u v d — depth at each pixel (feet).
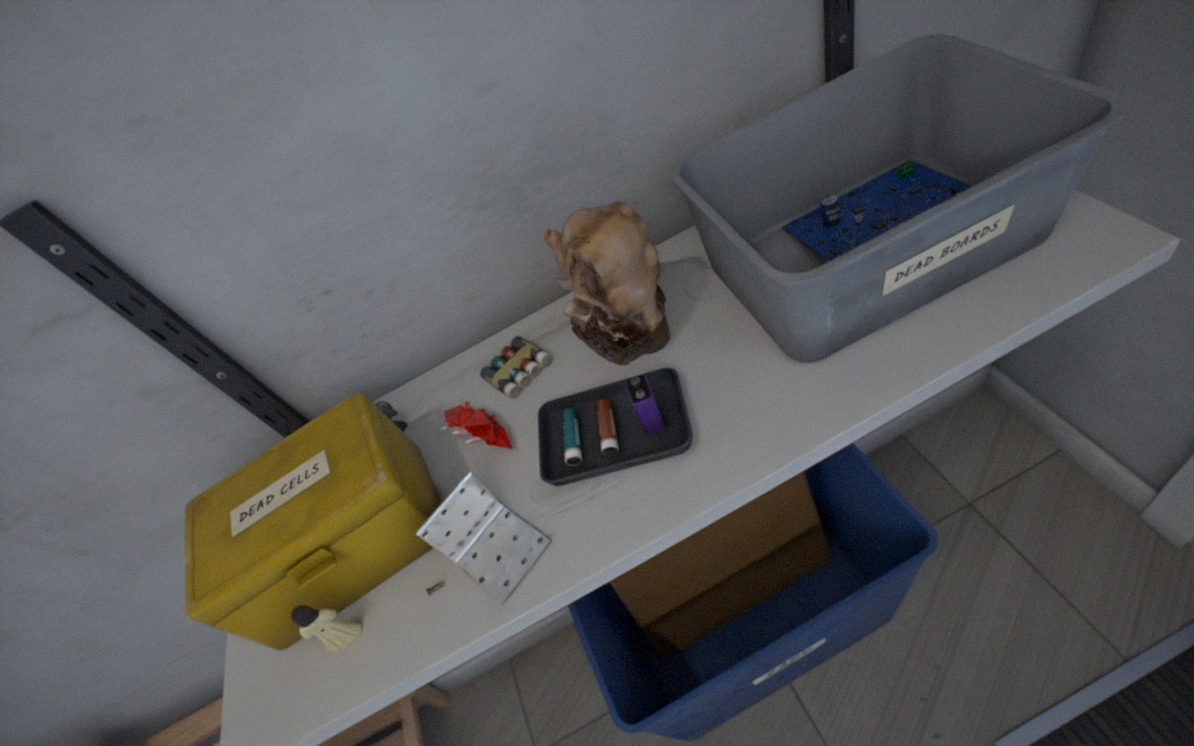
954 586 3.235
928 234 1.337
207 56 1.274
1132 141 2.287
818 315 1.404
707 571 3.221
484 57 1.487
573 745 3.343
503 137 1.638
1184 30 1.951
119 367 1.638
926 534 2.426
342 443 1.508
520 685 3.640
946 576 3.277
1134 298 2.611
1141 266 1.480
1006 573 3.194
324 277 1.700
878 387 1.482
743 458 1.479
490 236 1.822
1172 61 2.030
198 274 1.559
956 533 3.395
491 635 1.412
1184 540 2.951
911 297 1.511
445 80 1.487
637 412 1.517
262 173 1.463
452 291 1.897
